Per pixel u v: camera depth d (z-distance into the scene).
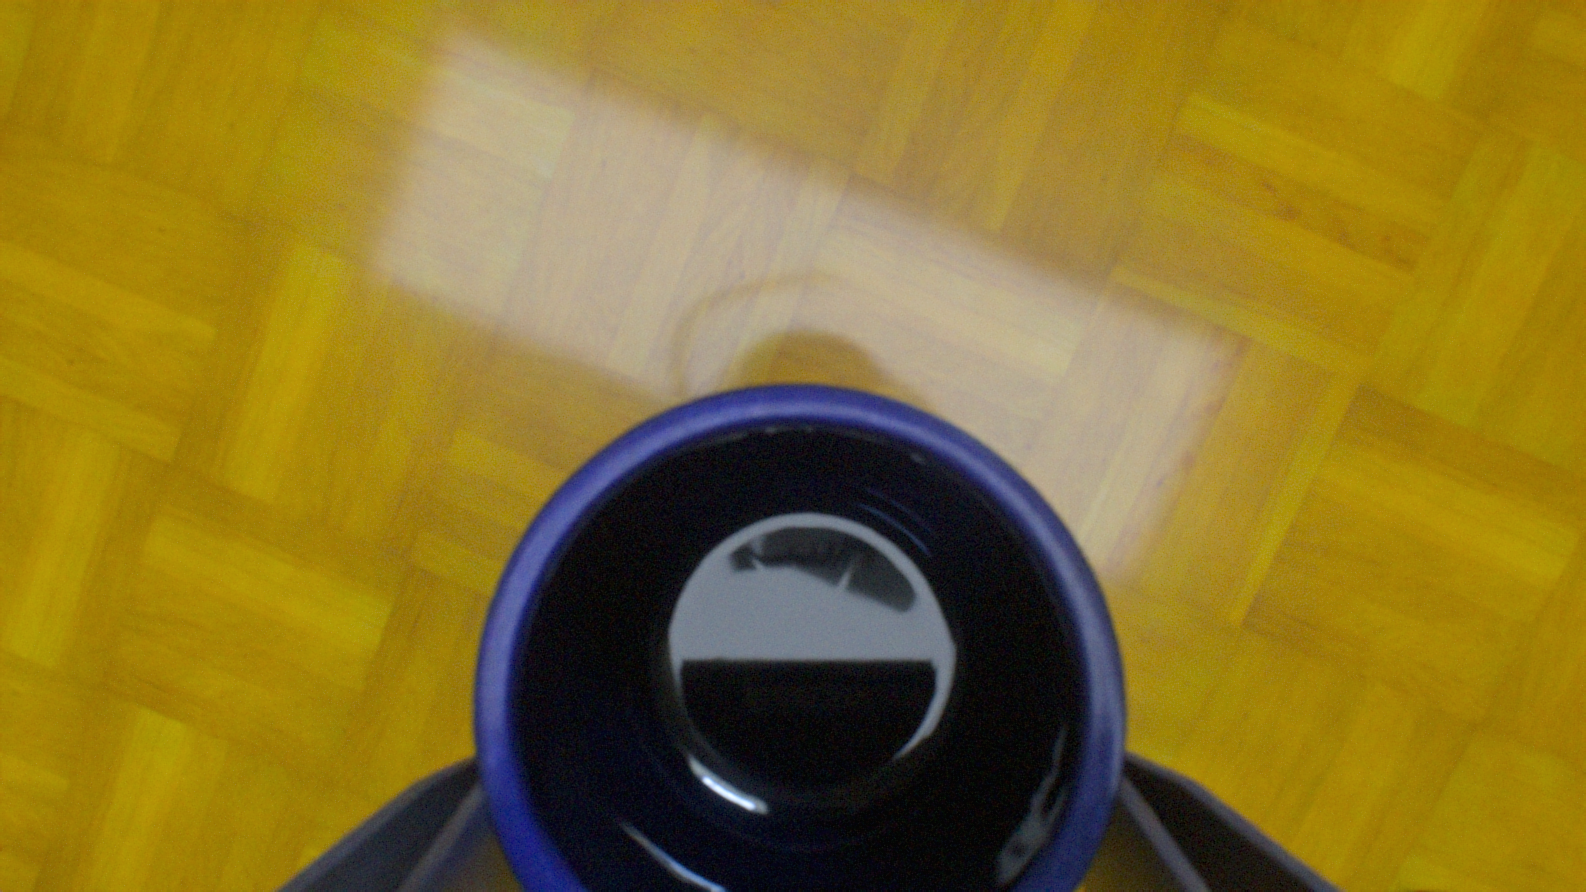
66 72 0.264
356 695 0.283
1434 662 0.268
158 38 0.262
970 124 0.256
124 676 0.285
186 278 0.270
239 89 0.263
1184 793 0.121
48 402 0.276
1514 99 0.249
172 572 0.281
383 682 0.282
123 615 0.283
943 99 0.255
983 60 0.253
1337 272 0.256
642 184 0.261
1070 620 0.120
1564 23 0.246
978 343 0.262
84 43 0.263
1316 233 0.255
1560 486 0.260
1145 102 0.253
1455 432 0.260
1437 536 0.263
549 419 0.270
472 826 0.116
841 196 0.259
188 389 0.274
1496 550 0.263
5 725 0.289
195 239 0.268
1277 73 0.251
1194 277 0.258
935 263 0.260
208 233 0.268
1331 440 0.261
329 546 0.278
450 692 0.281
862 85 0.256
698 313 0.265
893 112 0.256
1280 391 0.260
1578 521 0.261
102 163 0.267
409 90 0.261
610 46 0.257
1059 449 0.265
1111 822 0.121
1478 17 0.247
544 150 0.261
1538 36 0.247
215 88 0.263
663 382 0.268
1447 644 0.267
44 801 0.291
